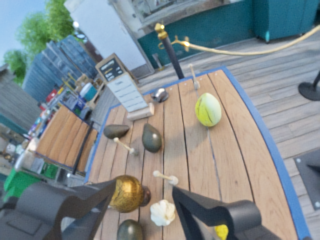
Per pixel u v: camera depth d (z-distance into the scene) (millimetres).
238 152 252
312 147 530
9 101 1934
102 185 72
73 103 2291
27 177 1499
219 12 1472
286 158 623
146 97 578
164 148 359
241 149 252
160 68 2368
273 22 1099
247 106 309
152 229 221
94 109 2756
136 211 266
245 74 1301
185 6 1349
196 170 275
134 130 470
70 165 667
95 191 58
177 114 420
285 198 144
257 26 1426
